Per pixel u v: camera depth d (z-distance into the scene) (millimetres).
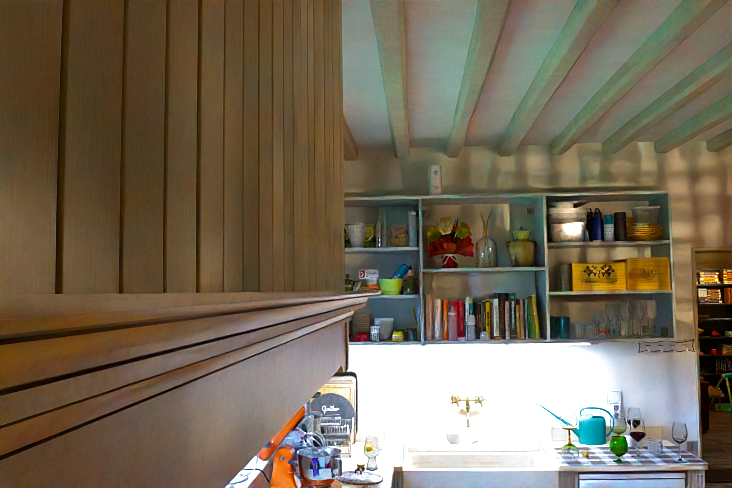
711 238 4438
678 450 4065
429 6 2309
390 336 4376
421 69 2978
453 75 3067
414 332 4205
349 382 4506
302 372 1205
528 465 4184
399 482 3879
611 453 4043
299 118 1245
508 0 2091
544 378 4460
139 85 514
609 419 4410
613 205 4501
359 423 4531
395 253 4590
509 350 4490
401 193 4614
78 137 416
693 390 4382
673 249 4452
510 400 4438
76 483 395
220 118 728
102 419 402
